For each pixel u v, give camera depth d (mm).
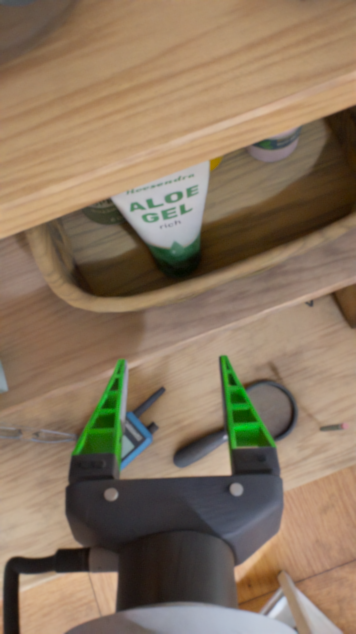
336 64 165
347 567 1427
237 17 172
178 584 196
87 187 169
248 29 170
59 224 445
